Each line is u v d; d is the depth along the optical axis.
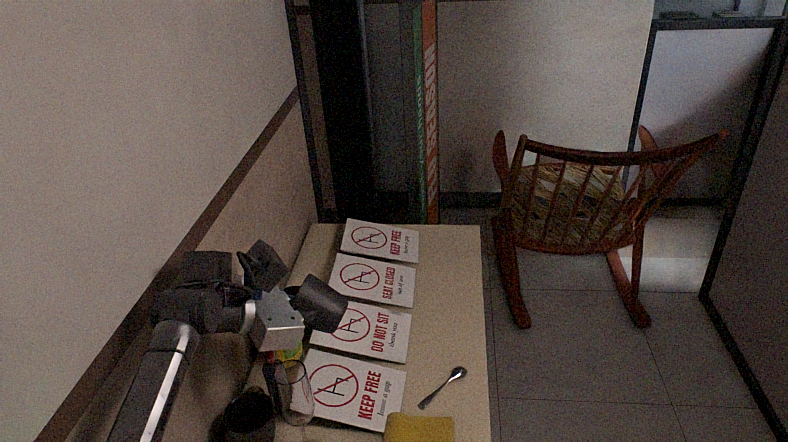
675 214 2.902
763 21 2.438
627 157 1.658
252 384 1.129
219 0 1.007
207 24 0.960
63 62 0.611
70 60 0.622
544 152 1.711
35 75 0.571
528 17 2.488
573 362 2.085
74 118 0.629
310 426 1.037
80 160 0.640
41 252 0.581
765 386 1.860
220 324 0.779
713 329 2.194
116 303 0.709
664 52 2.564
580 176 2.503
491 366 2.087
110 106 0.694
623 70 2.577
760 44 2.507
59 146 0.606
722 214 2.881
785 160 1.756
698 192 2.936
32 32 0.566
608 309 2.319
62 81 0.610
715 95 2.650
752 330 1.944
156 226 0.802
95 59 0.665
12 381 0.544
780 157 1.784
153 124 0.792
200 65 0.935
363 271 1.373
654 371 2.031
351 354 1.186
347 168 2.780
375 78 2.705
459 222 2.933
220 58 1.013
